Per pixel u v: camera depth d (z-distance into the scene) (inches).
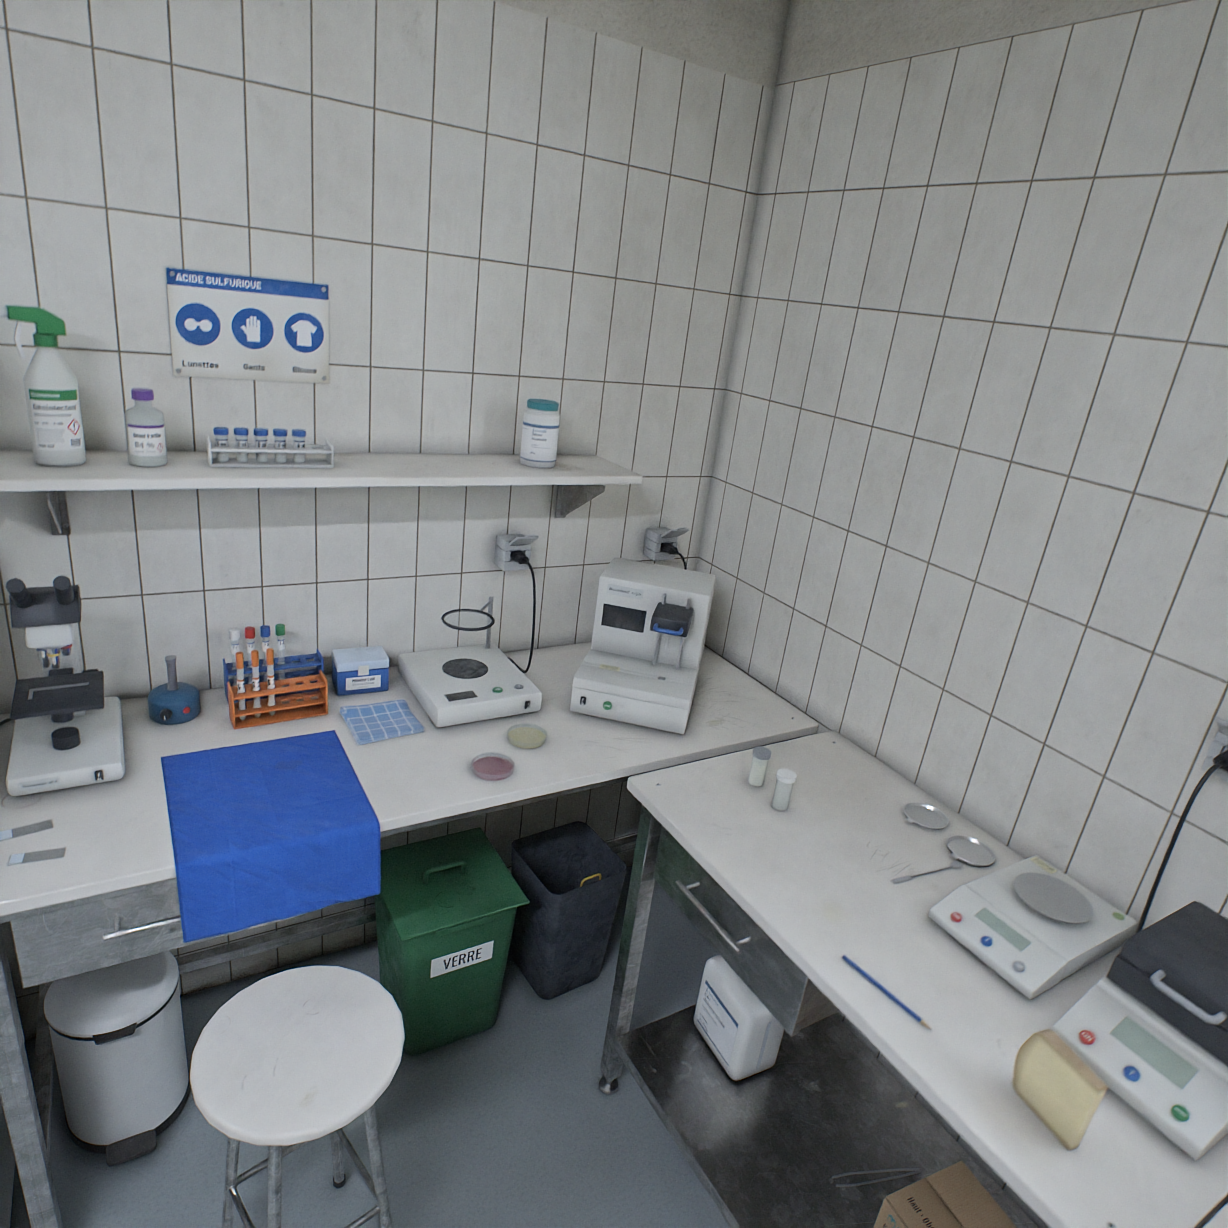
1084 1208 37.84
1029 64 57.99
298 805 59.11
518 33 66.22
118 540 65.29
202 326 62.61
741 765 71.84
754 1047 71.92
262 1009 55.44
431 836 92.57
